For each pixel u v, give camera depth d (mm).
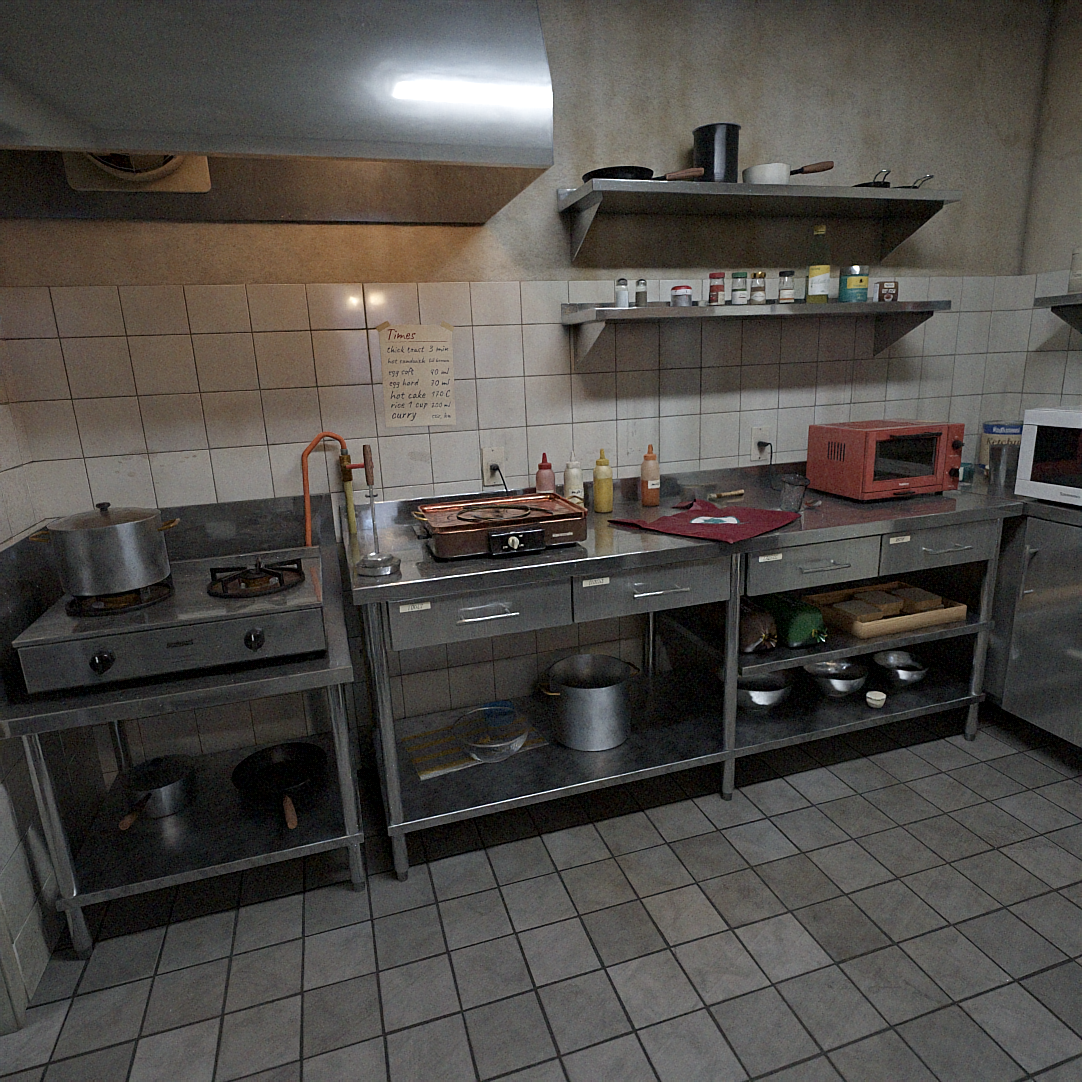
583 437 2262
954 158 2439
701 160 2035
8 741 1523
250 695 1533
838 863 1785
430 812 1783
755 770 2196
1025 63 2437
